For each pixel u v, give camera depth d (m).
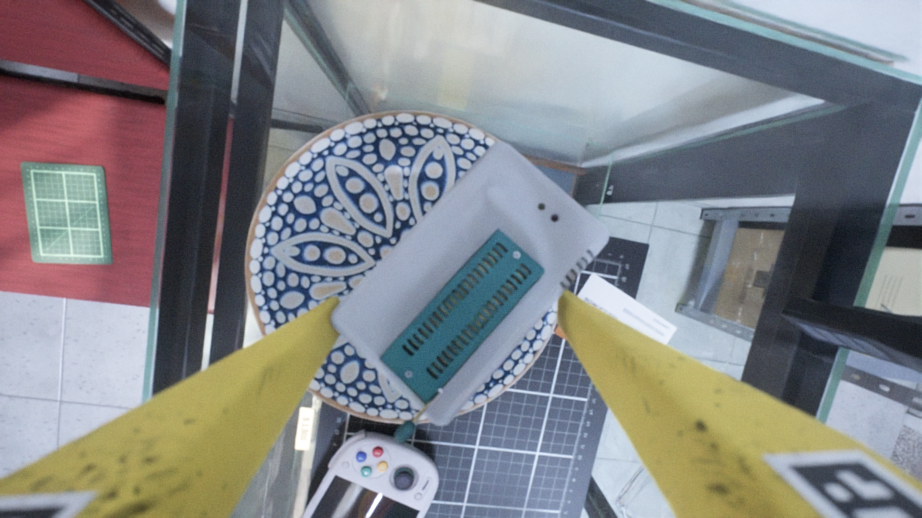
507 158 0.140
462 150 0.227
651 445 0.080
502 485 0.293
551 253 0.135
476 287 0.128
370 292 0.133
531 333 0.246
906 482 0.051
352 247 0.246
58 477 0.054
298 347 0.108
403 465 0.264
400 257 0.135
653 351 0.092
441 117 0.217
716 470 0.060
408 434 0.123
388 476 0.263
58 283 0.682
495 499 0.294
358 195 0.241
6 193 0.651
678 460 0.070
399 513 0.268
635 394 0.087
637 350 0.093
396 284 0.134
